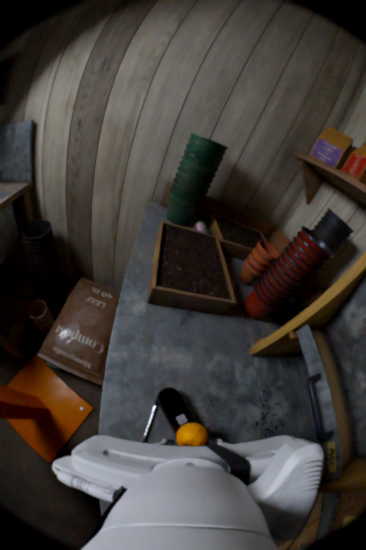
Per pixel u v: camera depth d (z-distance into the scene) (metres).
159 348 0.310
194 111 0.450
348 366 0.196
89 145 0.505
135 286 0.386
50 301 0.899
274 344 0.318
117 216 0.763
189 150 0.442
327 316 0.249
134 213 0.760
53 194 0.629
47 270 0.730
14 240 0.557
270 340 0.315
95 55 0.212
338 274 0.463
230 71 0.317
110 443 0.106
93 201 0.692
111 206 0.722
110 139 0.504
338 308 0.232
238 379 0.313
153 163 0.598
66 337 0.698
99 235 0.832
